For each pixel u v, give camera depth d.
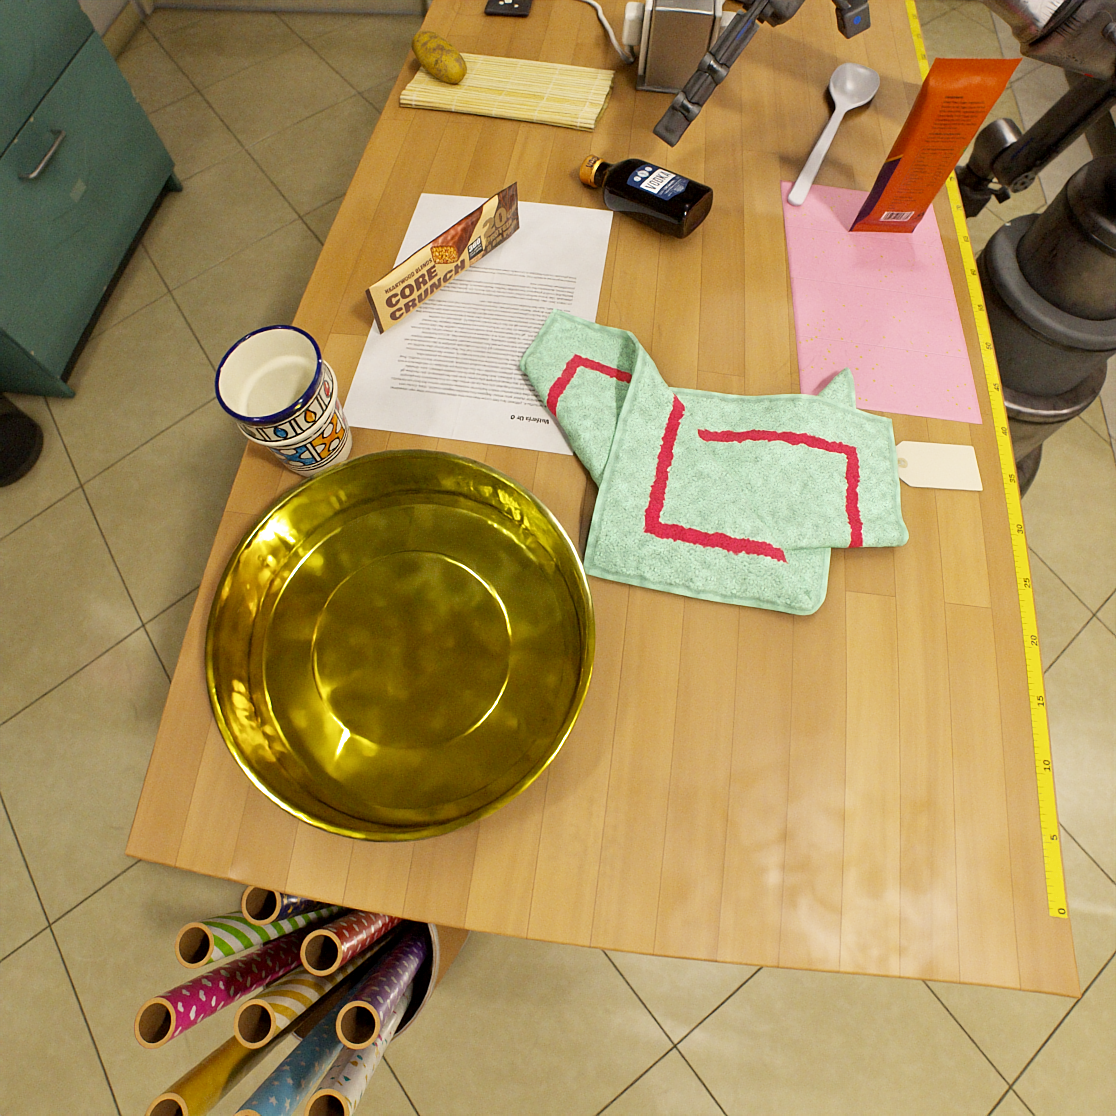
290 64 2.216
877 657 0.499
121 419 1.628
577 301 0.627
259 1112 0.526
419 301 0.610
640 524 0.515
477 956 1.179
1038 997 1.141
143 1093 1.080
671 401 0.561
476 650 0.497
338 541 0.529
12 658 1.384
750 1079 1.096
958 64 0.490
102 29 2.185
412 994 0.845
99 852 1.233
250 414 0.499
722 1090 1.090
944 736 0.475
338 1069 0.569
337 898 0.433
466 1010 1.142
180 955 0.572
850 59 0.798
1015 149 1.095
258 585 0.499
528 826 0.454
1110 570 1.475
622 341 0.595
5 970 1.150
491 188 0.690
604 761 0.471
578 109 0.732
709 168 0.705
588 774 0.468
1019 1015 1.130
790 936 0.424
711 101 0.754
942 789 0.460
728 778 0.466
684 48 0.708
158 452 1.589
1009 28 2.342
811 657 0.499
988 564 0.528
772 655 0.500
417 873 0.441
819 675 0.494
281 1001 0.578
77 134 1.496
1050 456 1.594
